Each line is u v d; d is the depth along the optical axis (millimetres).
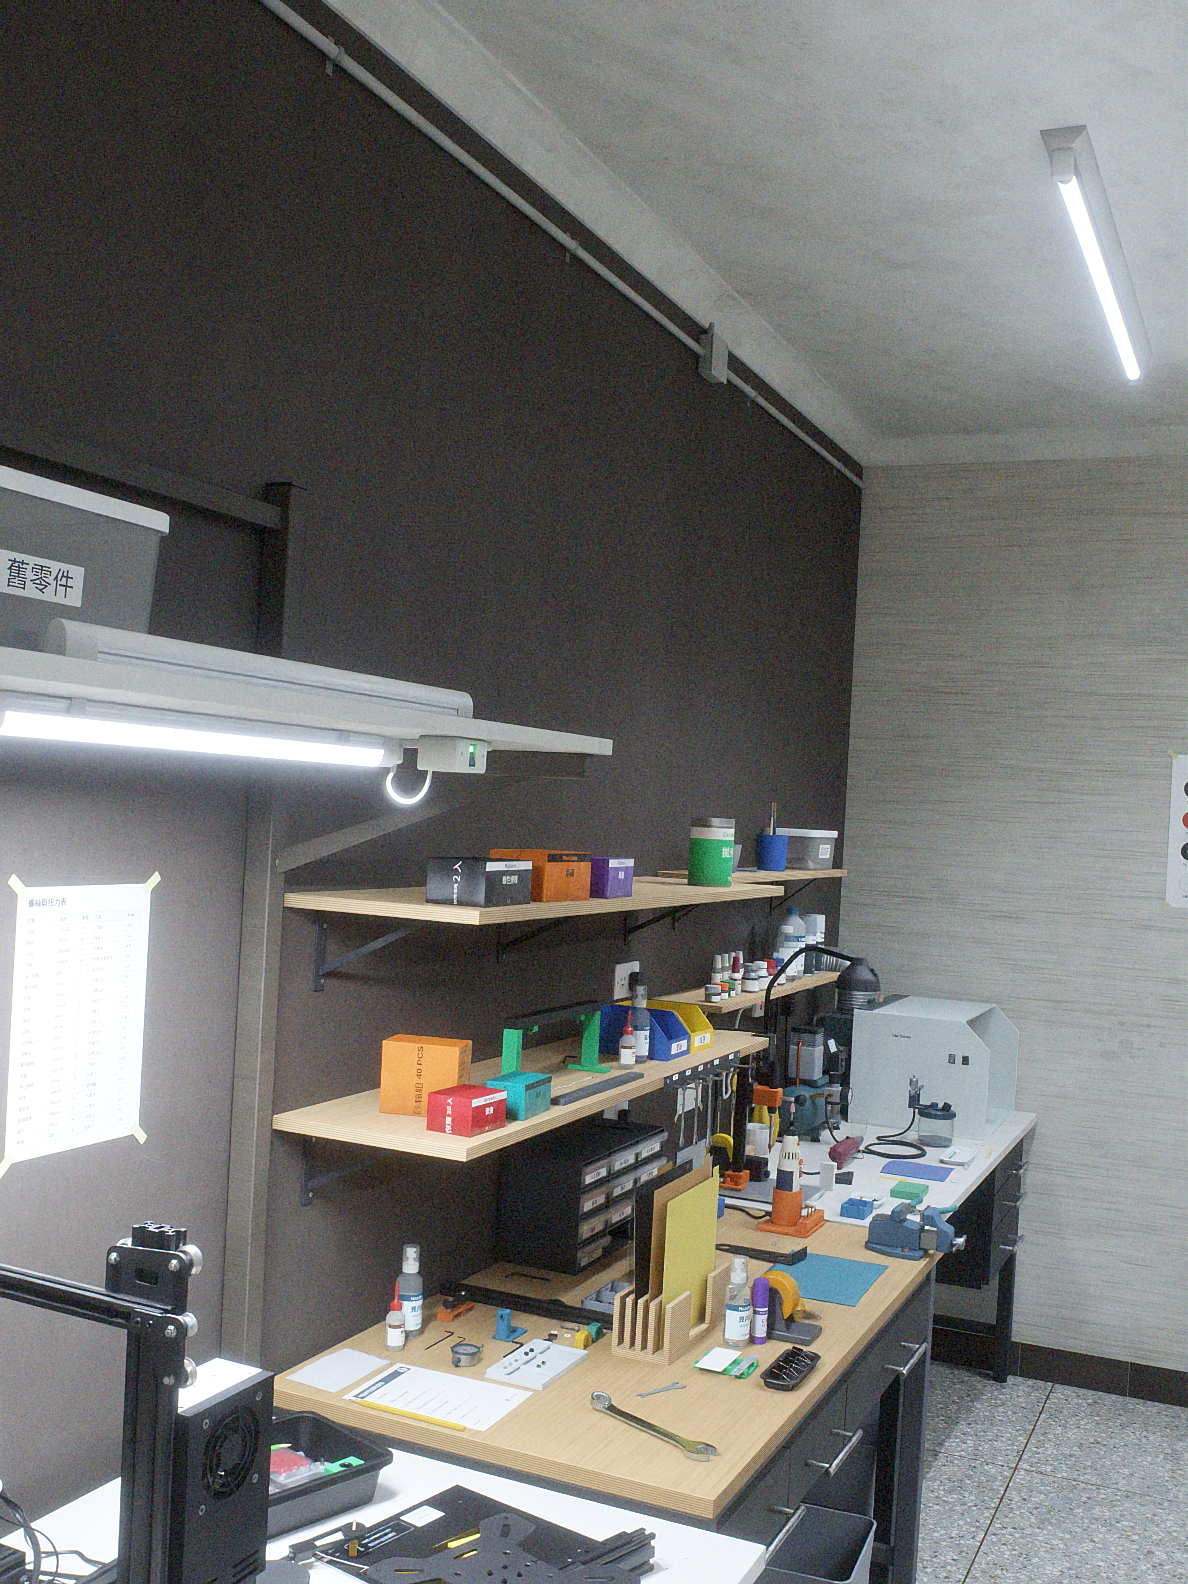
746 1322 2279
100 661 1027
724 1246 2824
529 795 2705
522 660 2657
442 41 2237
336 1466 1705
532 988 2750
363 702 1317
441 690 1510
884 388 4016
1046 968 4333
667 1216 2220
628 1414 1984
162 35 1760
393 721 1361
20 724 1121
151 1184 1841
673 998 3271
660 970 3304
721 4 2134
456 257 2391
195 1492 1221
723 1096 3644
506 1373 2104
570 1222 2603
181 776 1860
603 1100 2313
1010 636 4404
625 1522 1696
